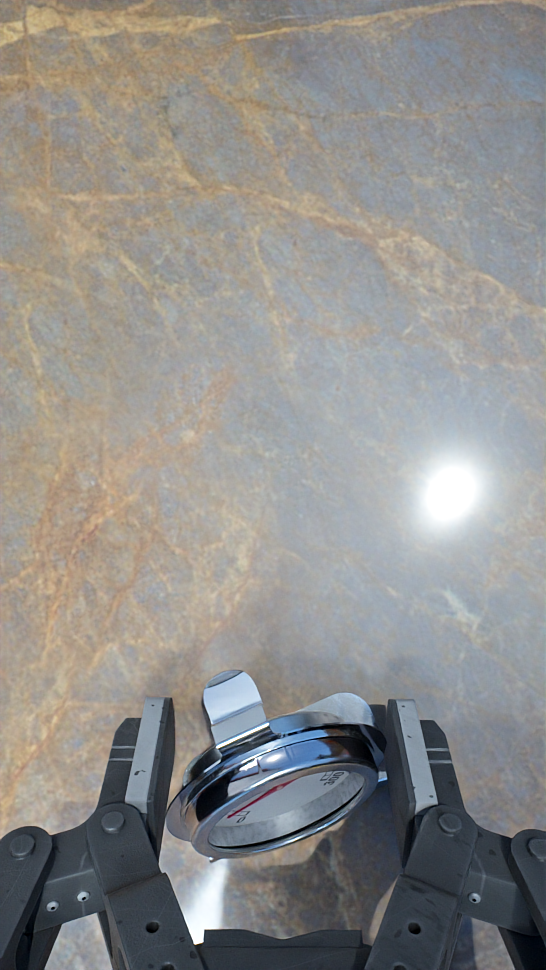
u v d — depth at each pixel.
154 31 0.293
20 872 0.170
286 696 0.256
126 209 0.283
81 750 0.256
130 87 0.290
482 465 0.264
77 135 0.288
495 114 0.282
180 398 0.272
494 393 0.267
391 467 0.265
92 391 0.274
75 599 0.263
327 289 0.275
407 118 0.284
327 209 0.280
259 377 0.272
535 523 0.260
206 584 0.262
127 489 0.268
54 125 0.289
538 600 0.257
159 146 0.286
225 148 0.285
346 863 0.247
